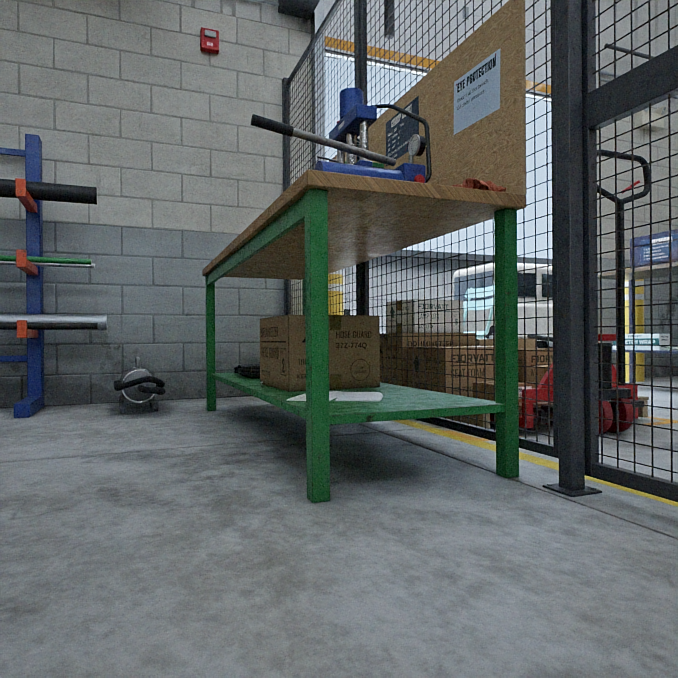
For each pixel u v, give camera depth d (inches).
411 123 87.64
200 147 153.34
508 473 63.57
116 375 144.91
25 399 125.69
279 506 53.51
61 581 37.18
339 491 58.61
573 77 57.37
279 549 42.54
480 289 182.56
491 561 39.93
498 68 67.06
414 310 122.30
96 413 123.49
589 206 57.70
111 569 39.07
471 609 32.89
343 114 76.29
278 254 96.52
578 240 57.61
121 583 36.80
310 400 54.68
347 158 77.16
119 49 145.33
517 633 30.18
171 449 81.96
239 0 157.47
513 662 27.48
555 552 41.50
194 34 152.68
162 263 149.36
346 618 31.95
